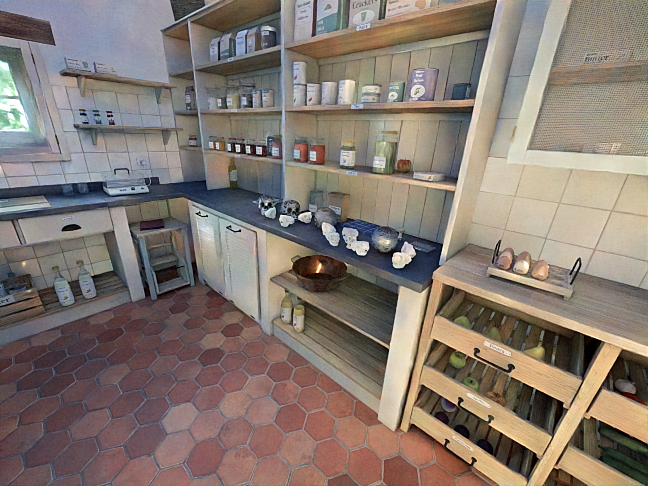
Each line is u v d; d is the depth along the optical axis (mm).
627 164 740
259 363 1753
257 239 1768
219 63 1883
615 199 988
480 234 1317
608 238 1025
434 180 1151
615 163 754
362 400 1523
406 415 1345
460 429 1235
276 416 1432
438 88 1269
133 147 2388
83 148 2151
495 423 1041
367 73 1478
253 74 2062
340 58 1549
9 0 1703
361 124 1580
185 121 2604
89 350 1794
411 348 1176
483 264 1128
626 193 966
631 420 769
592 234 1052
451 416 1346
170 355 1785
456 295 1246
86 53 2018
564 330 1149
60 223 1808
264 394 1548
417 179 1195
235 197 2230
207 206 2058
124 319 2093
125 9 2105
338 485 1160
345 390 1595
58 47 1909
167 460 1220
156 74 2364
